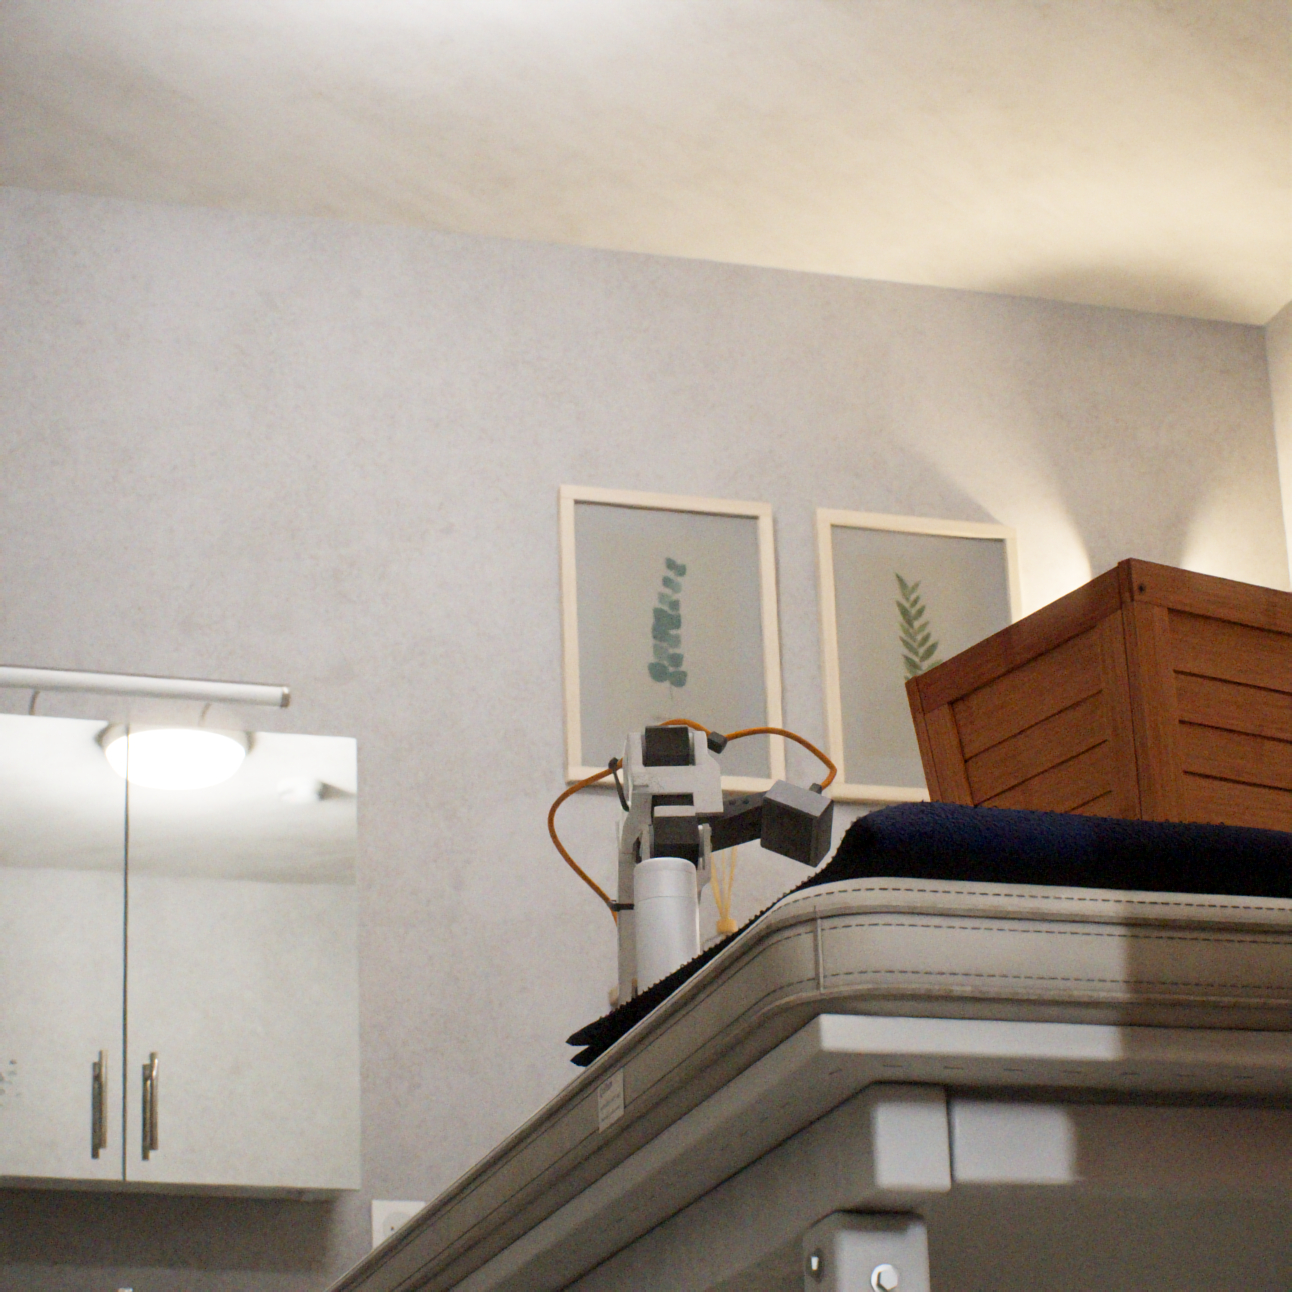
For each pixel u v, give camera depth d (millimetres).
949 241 5788
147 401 5428
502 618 5490
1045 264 5878
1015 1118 1666
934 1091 1658
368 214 5624
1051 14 5109
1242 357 6090
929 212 5689
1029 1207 1957
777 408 5767
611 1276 2028
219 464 5430
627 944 2422
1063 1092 1694
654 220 5683
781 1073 1645
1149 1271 2167
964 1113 1659
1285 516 6001
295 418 5496
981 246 5809
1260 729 2189
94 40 5074
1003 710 2264
